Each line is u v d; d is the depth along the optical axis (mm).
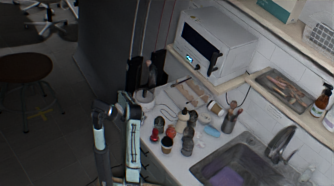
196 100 1766
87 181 1700
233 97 1762
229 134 1663
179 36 1467
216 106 1727
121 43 1915
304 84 1473
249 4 1296
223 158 1573
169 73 2077
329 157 1511
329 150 1499
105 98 2333
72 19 3063
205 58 1405
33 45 2432
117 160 1991
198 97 1726
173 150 1389
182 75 1993
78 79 2411
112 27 1951
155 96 1623
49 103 2026
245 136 1701
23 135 1735
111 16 1924
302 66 1452
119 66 2025
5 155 1608
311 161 1582
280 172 1577
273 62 1537
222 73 1397
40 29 2654
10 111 1668
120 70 2030
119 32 1897
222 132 1652
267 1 1297
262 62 1575
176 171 1293
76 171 1713
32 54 1732
